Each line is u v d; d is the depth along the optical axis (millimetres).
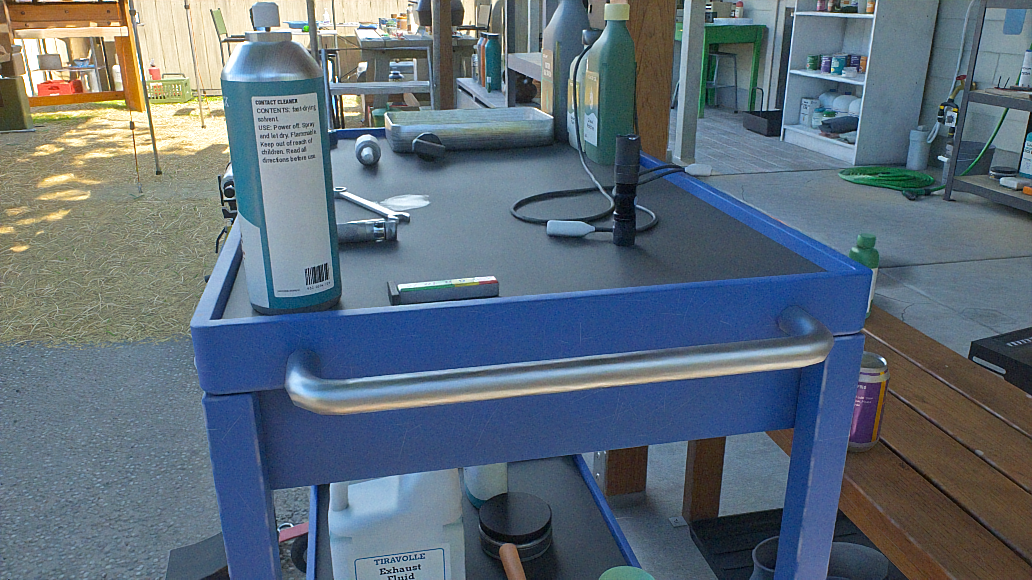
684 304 586
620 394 644
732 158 5154
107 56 8468
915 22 4693
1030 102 3575
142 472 1818
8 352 2430
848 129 5155
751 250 705
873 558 1421
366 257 691
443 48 4053
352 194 881
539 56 2820
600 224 786
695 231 762
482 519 1268
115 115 7140
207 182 4606
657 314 584
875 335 1400
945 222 3736
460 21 5015
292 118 517
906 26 4690
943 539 879
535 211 833
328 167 552
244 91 508
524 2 9156
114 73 8231
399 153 1136
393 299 570
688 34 4394
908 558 889
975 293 2861
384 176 995
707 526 1601
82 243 3427
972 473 999
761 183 4506
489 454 638
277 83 507
